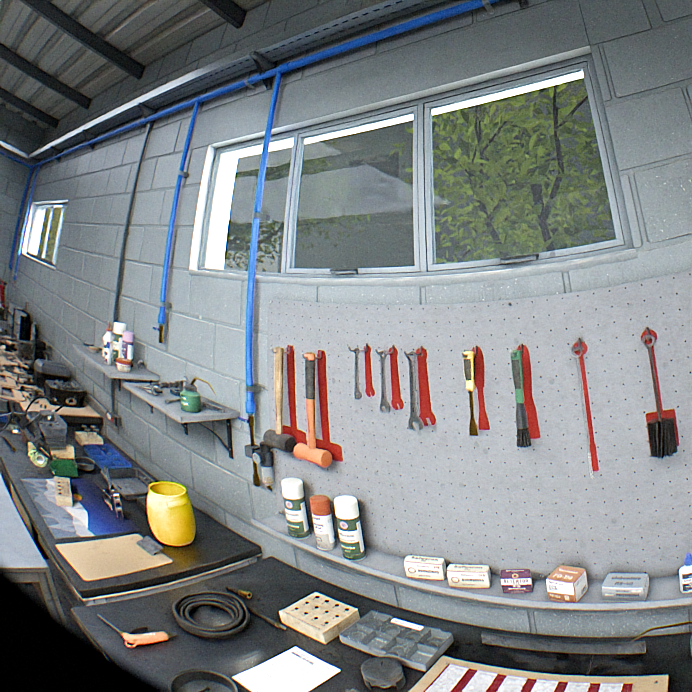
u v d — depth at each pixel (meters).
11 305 1.466
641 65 1.135
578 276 0.904
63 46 2.011
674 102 1.048
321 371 0.920
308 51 1.679
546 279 0.924
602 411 0.695
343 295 1.057
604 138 1.112
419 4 1.489
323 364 0.931
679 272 0.813
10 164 2.526
